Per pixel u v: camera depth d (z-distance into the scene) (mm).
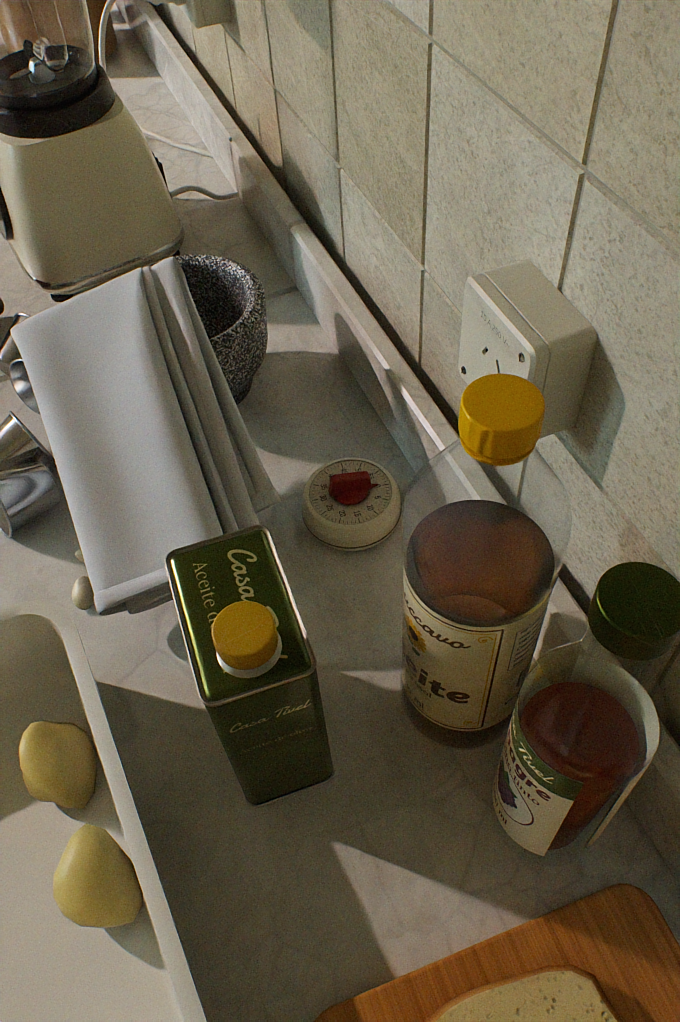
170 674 555
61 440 568
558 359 397
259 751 435
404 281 607
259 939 453
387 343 642
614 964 421
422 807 492
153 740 527
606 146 342
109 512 554
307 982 439
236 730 406
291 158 766
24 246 762
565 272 407
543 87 368
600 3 316
